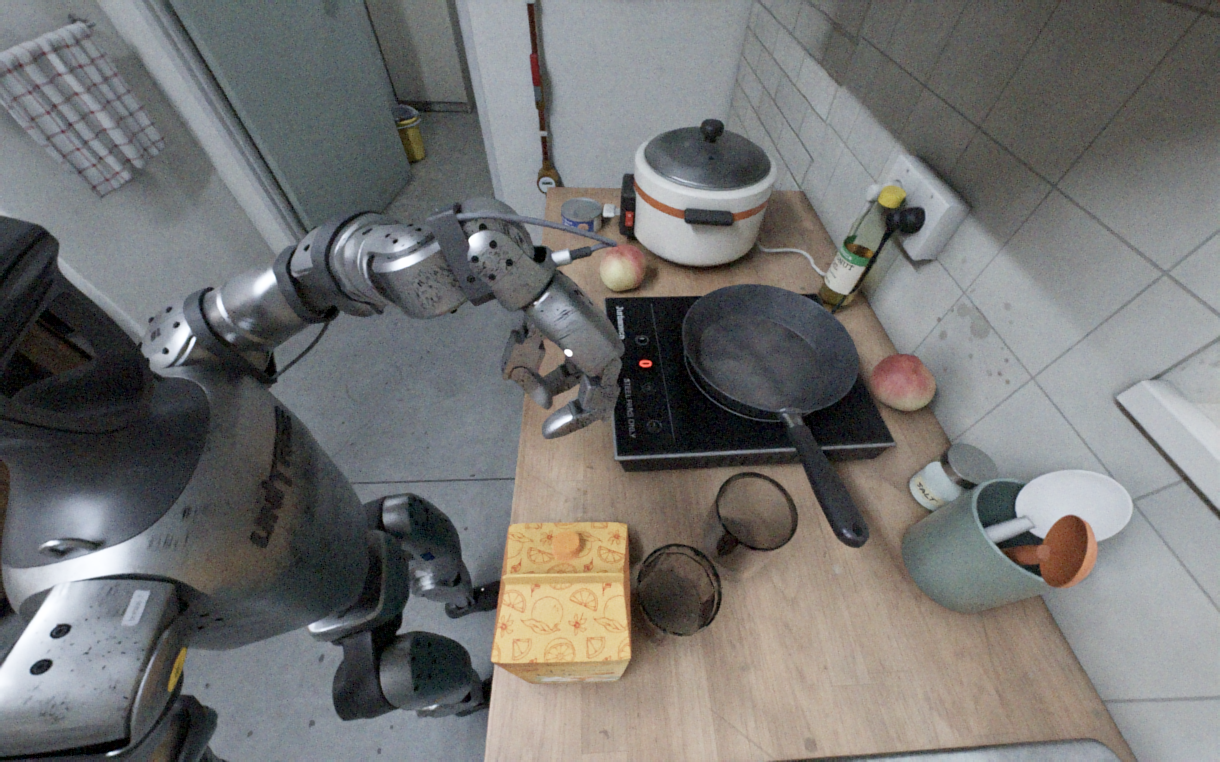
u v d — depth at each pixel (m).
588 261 0.846
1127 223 0.412
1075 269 0.457
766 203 0.766
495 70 1.494
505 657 0.273
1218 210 0.352
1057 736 0.421
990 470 0.501
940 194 0.594
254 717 1.104
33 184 1.150
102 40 1.317
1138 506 0.407
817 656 0.453
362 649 0.599
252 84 1.651
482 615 1.267
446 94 3.262
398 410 1.688
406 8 2.863
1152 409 0.382
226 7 1.525
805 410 0.514
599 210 0.896
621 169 1.787
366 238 0.301
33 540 0.281
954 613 0.484
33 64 1.102
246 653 1.187
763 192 0.728
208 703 1.118
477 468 1.552
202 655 1.180
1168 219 0.382
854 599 0.489
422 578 0.960
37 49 1.115
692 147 0.737
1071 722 0.428
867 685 0.439
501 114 1.603
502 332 1.966
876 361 0.715
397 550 0.666
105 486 0.296
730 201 0.707
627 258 0.743
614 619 0.282
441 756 1.074
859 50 0.819
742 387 0.589
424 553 0.795
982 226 0.566
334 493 0.484
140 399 0.292
